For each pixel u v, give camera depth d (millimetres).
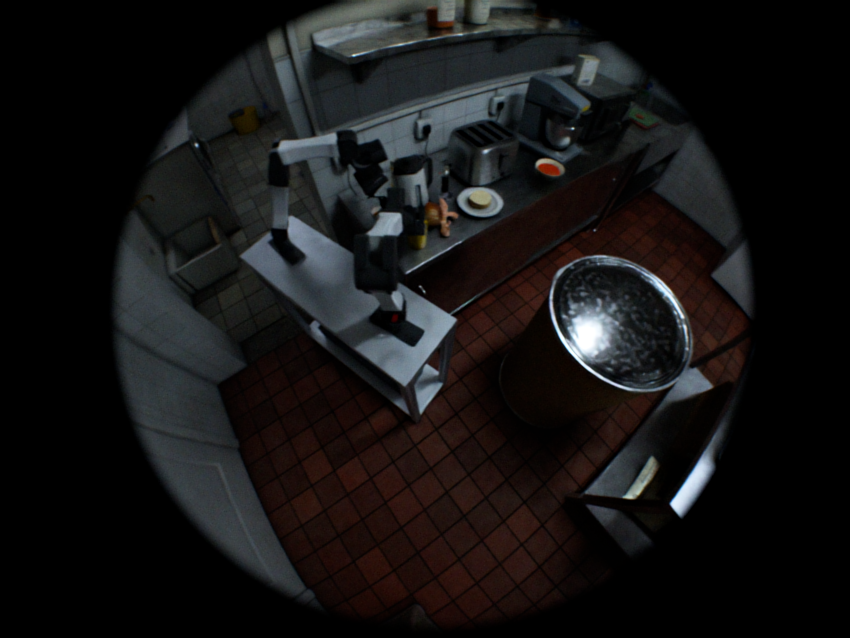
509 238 1527
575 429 1637
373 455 1572
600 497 1139
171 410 1168
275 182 859
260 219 2529
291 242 1176
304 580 1235
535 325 1196
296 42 764
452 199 1306
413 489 1486
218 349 1549
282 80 847
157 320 1163
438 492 1479
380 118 1162
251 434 1609
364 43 763
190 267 1940
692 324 1988
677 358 915
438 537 1370
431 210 1142
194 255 2270
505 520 1406
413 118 1273
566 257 2299
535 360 1203
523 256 1865
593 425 1646
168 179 1790
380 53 739
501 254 1619
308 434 1621
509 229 1448
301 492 1466
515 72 1390
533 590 1221
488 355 1875
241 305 2063
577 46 1455
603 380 880
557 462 1548
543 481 1500
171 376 1316
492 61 1263
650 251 2357
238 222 2517
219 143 3307
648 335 958
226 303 2072
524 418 1649
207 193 2074
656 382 887
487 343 1920
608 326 977
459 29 853
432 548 1341
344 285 1080
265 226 2481
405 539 1362
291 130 1075
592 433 1624
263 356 1865
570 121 1438
